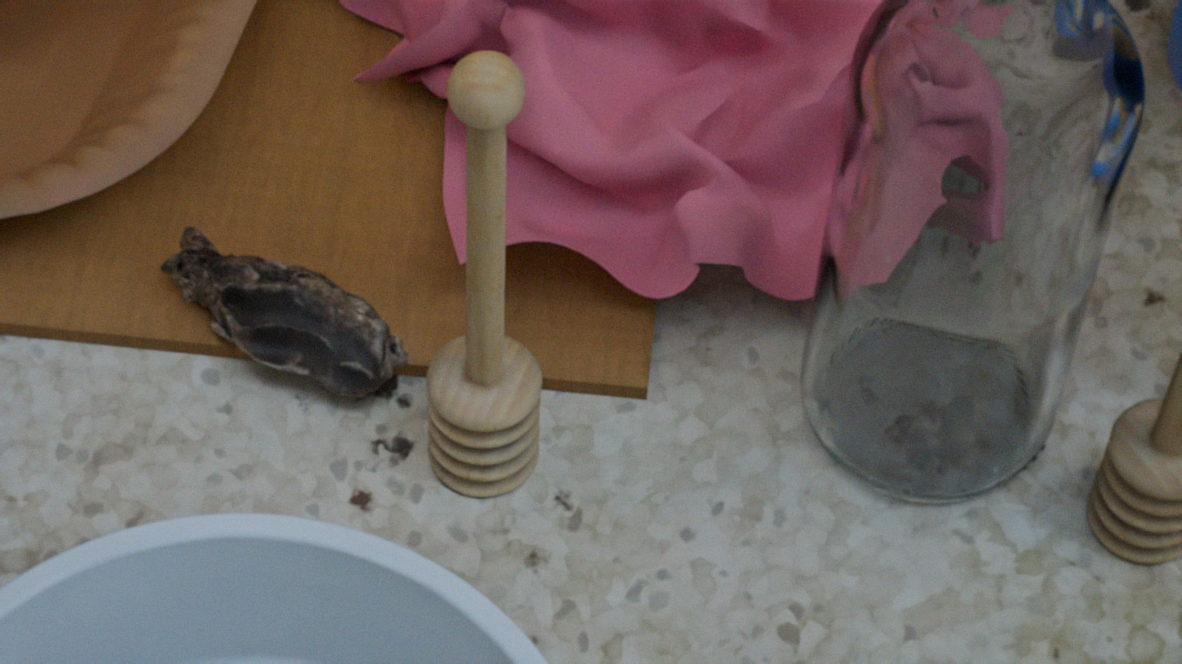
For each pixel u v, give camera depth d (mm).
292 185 575
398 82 591
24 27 597
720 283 568
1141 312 566
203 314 556
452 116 584
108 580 391
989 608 526
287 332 545
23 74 589
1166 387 556
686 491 540
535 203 571
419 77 585
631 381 549
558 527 535
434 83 580
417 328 555
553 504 538
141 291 559
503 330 511
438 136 583
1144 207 581
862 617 525
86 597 391
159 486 538
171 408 549
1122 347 561
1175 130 593
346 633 403
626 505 538
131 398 550
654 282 557
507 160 578
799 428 549
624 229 569
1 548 530
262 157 579
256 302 546
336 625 403
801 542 534
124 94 575
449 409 519
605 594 527
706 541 534
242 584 398
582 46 581
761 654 520
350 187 575
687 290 567
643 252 565
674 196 565
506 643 381
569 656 519
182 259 551
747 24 576
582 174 562
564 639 521
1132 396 554
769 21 585
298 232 568
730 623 524
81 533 532
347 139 582
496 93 455
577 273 564
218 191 574
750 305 565
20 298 558
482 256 490
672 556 532
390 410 549
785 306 565
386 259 565
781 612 525
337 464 542
